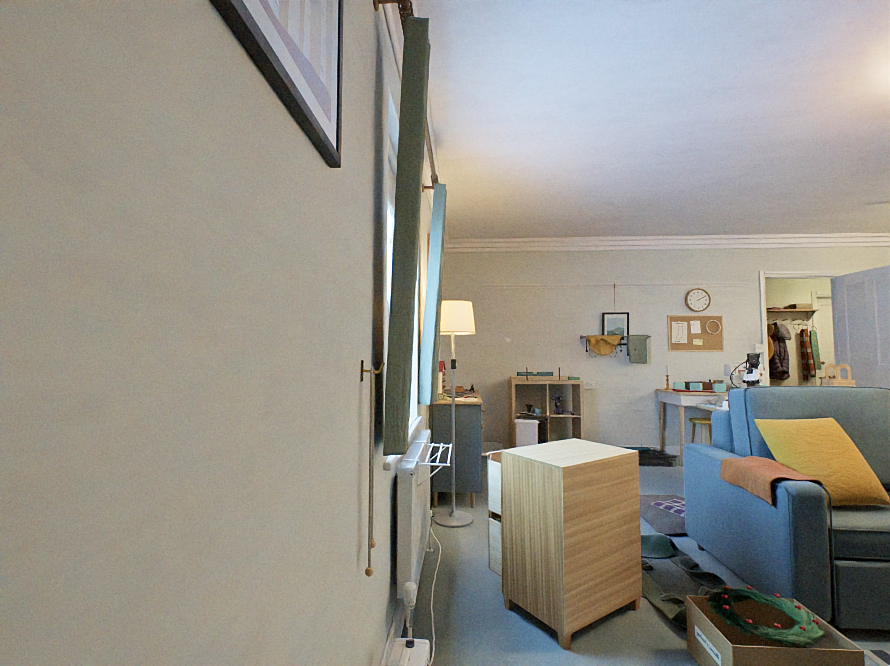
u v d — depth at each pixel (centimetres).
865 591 170.2
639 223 446.4
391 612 166.4
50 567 29.6
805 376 651.6
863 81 214.5
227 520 51.6
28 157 28.2
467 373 505.9
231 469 52.5
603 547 178.1
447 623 180.8
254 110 58.6
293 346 71.7
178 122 43.0
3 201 26.6
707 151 288.4
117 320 35.3
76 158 31.6
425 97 147.2
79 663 31.8
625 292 500.5
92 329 33.0
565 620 163.7
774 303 665.2
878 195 367.9
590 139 272.3
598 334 499.6
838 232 479.1
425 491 215.2
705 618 152.3
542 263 508.2
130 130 36.8
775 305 664.9
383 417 151.2
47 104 29.4
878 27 179.1
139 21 37.8
